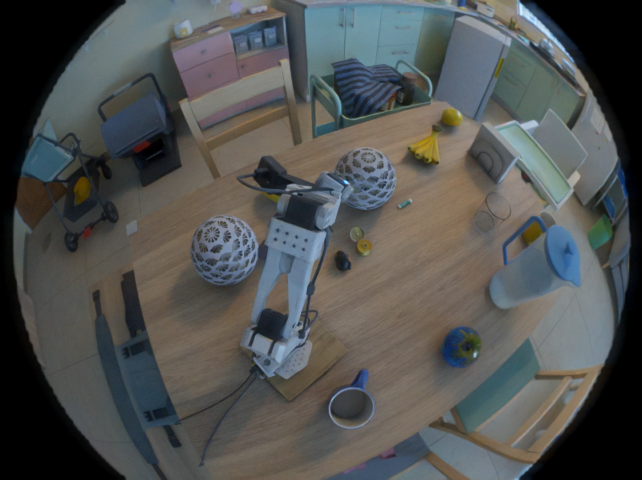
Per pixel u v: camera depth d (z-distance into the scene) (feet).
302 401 1.575
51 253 4.688
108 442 2.750
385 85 2.914
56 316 3.927
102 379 3.479
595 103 2.660
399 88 2.993
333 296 1.895
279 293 1.908
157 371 2.421
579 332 3.673
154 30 3.854
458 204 2.226
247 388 1.567
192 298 1.884
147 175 5.337
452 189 2.297
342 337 1.768
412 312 1.830
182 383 1.594
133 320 2.607
